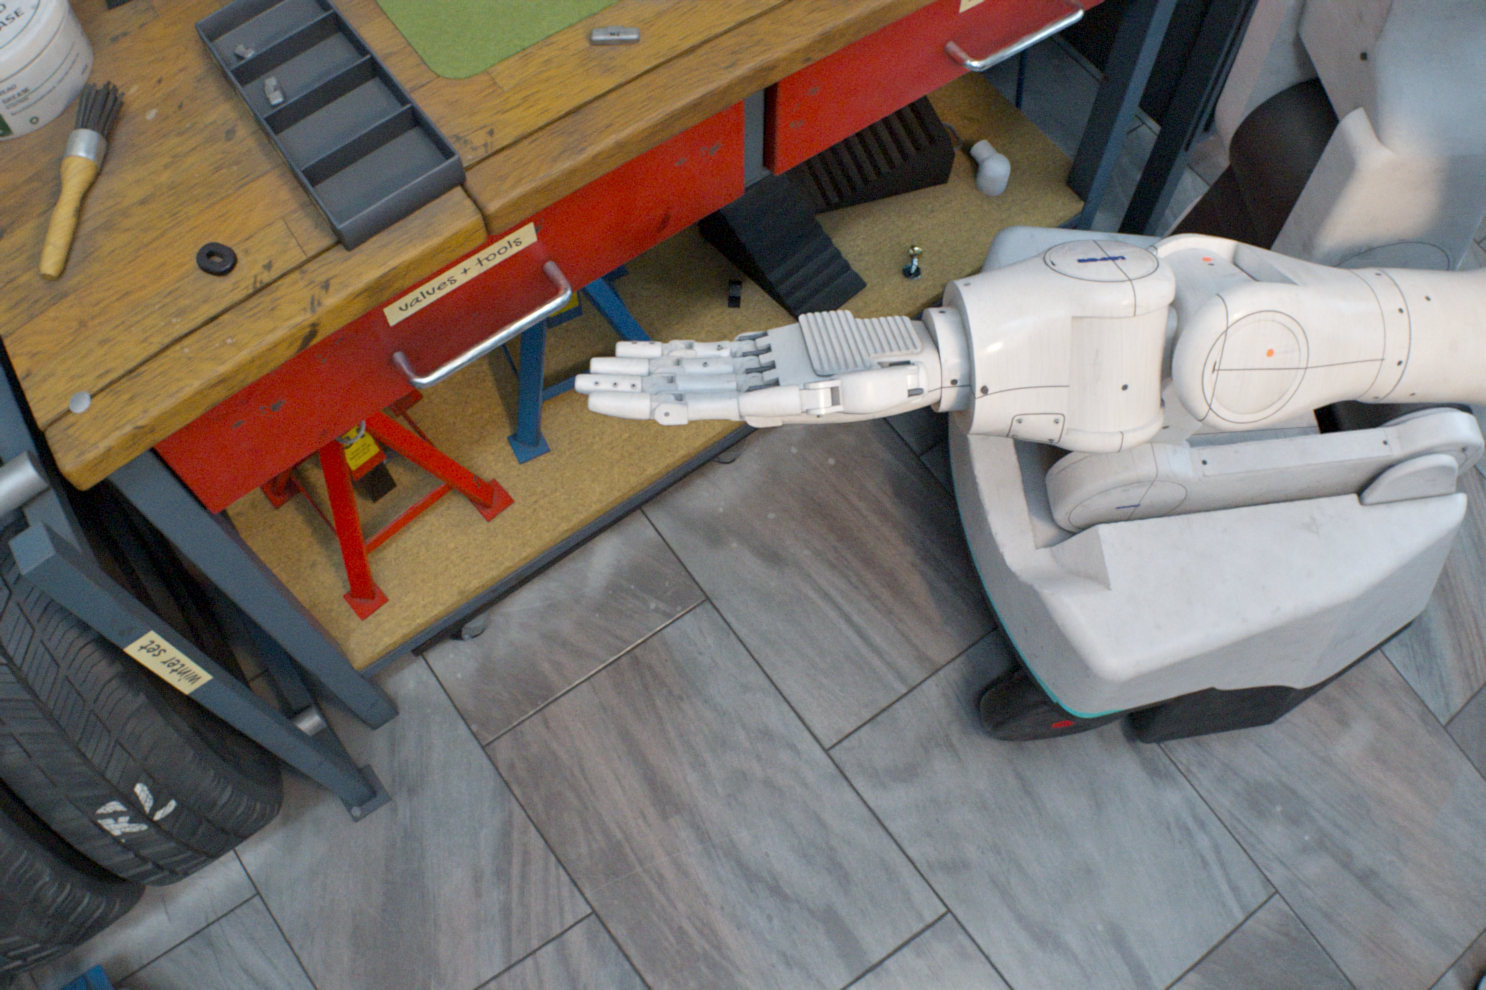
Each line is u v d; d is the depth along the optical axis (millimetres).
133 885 1237
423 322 972
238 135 917
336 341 920
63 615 983
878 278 1613
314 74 937
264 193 893
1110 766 1577
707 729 1596
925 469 1743
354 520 1346
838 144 1650
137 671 1037
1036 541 1378
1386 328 659
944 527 1709
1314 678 1456
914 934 1493
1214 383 637
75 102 936
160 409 823
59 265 855
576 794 1560
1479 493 1735
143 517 1482
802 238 1583
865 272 1617
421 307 954
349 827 1537
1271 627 1271
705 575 1679
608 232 1034
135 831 1081
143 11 977
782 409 576
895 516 1715
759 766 1577
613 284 1522
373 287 870
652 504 1719
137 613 909
